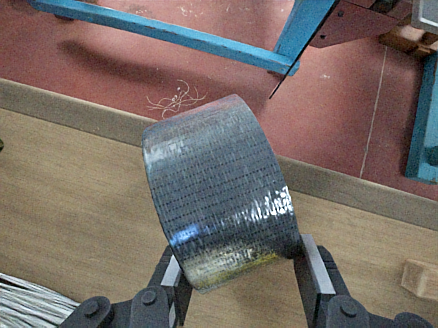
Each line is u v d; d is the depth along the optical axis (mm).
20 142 176
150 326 68
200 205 84
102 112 180
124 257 173
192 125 98
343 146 940
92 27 940
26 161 175
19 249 171
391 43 947
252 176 85
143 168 178
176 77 937
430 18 181
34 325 153
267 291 175
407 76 969
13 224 172
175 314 86
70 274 171
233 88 941
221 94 938
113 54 935
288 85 949
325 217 180
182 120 103
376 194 182
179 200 84
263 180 85
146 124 180
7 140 176
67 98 180
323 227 179
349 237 179
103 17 785
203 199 84
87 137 178
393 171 941
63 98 179
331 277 90
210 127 94
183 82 936
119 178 177
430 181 875
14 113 177
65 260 172
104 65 931
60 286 170
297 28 641
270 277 176
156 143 95
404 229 181
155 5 954
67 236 173
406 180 940
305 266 95
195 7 958
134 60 936
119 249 174
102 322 70
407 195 183
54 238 173
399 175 940
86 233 174
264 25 962
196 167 87
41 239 172
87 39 936
